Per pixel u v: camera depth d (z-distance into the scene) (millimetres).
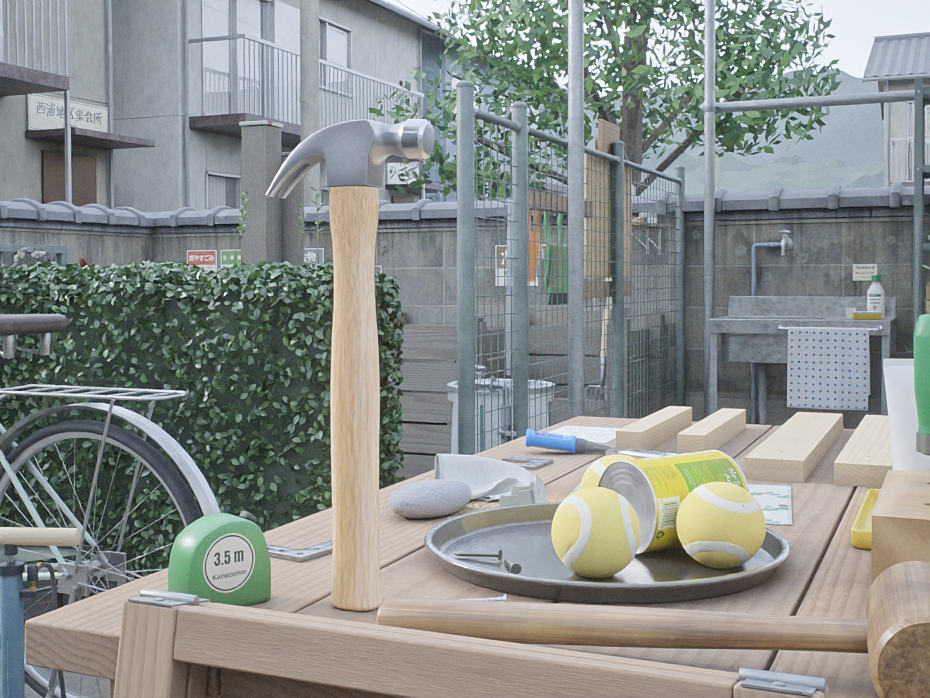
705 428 1485
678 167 5482
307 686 669
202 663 653
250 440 2940
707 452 968
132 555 3092
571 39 3490
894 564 738
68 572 2432
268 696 680
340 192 768
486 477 1204
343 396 771
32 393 2452
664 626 651
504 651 588
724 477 941
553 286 3968
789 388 4782
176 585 767
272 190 789
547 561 903
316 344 2843
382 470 3036
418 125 746
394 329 2984
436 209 6011
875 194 5140
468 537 987
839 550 940
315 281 2863
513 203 3452
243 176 3502
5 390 2543
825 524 1038
